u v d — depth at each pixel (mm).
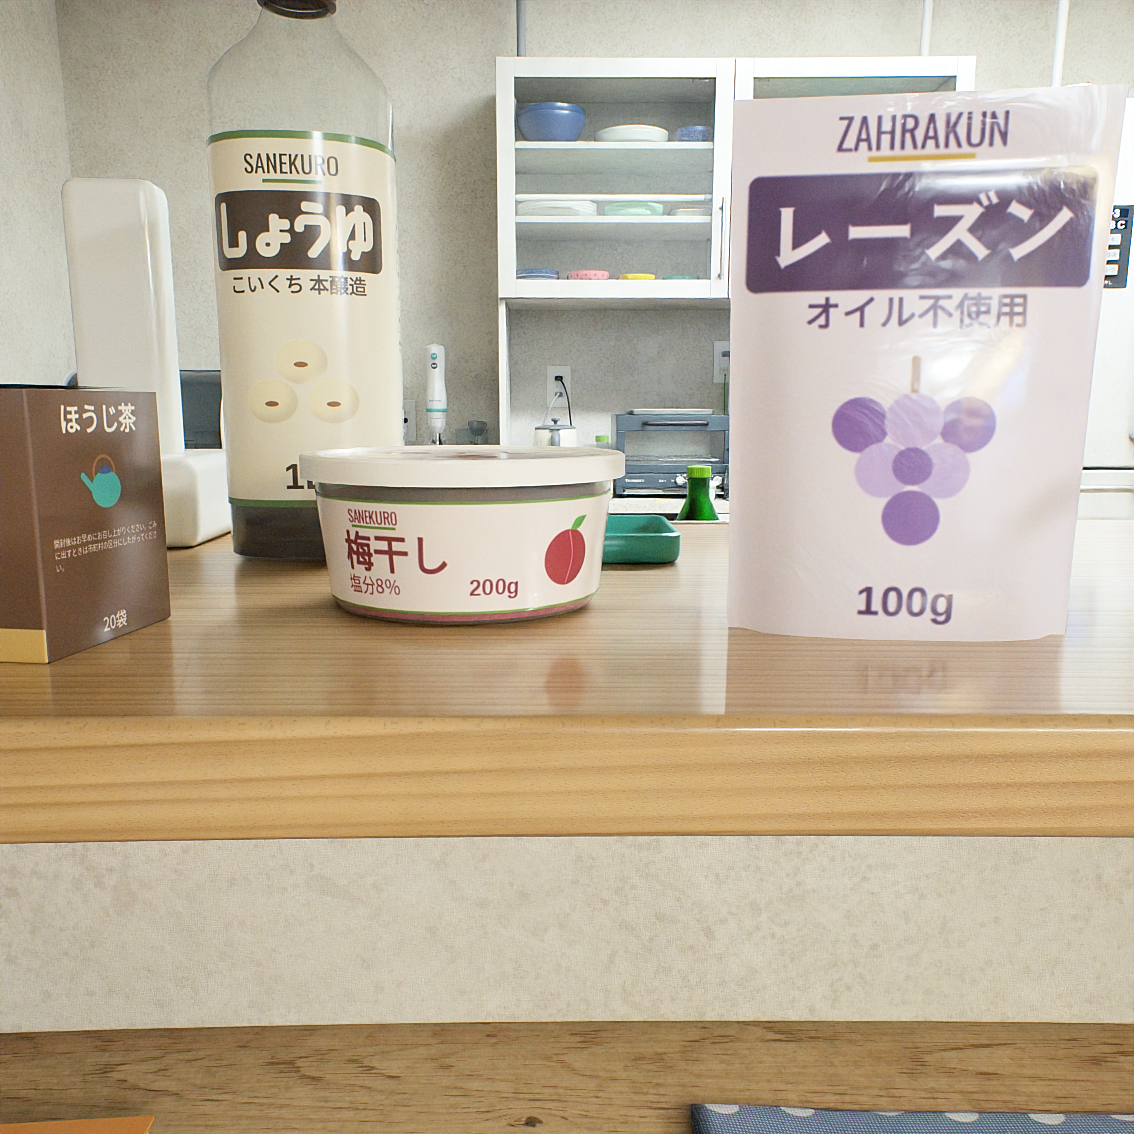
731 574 322
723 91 2538
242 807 232
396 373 460
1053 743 233
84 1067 483
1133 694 251
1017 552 302
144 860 498
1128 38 2847
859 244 299
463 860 501
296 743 230
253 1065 482
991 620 304
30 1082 473
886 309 298
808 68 2532
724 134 2554
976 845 503
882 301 298
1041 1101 460
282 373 432
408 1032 506
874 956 512
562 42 2824
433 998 512
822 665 278
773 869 504
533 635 313
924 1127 437
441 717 232
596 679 263
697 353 2947
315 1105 455
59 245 2788
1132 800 235
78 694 250
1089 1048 498
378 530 317
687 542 522
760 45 2833
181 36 2810
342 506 324
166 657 286
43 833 233
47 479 276
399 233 2899
